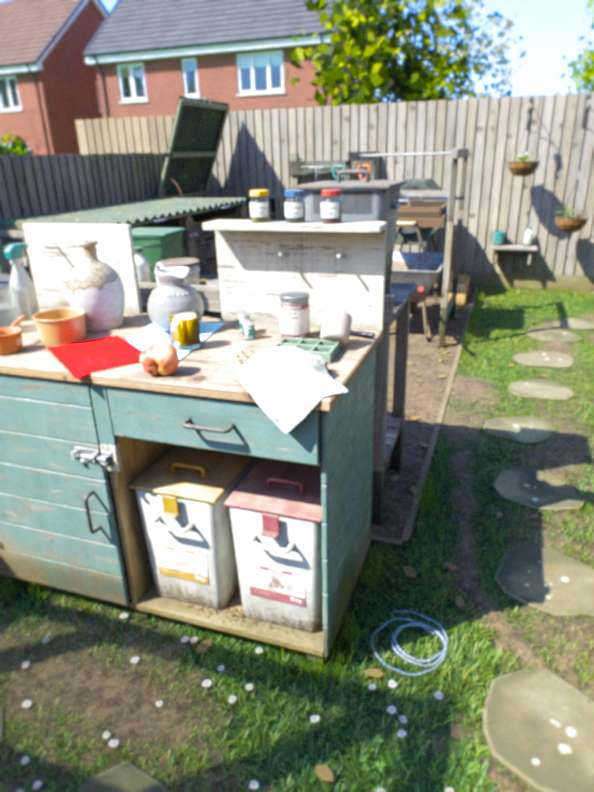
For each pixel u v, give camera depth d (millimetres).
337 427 1453
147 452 1776
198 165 6279
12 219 4062
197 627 1828
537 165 5305
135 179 5569
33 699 1584
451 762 1393
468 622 1830
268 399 1323
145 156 5689
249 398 1351
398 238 5438
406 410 3271
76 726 1512
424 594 1949
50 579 1875
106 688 1604
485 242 6028
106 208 4741
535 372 3826
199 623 1747
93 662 1694
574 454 2765
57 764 1422
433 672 1641
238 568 1682
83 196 4916
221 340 1718
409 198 4792
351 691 1588
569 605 1849
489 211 5904
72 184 4776
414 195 4771
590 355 4097
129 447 1683
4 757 1442
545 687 1570
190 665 1689
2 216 4163
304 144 6237
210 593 1755
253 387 1347
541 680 1591
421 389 3578
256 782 1352
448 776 1382
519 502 2395
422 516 2366
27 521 1803
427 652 1702
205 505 1615
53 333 1700
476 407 3312
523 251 5926
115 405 1508
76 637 1791
